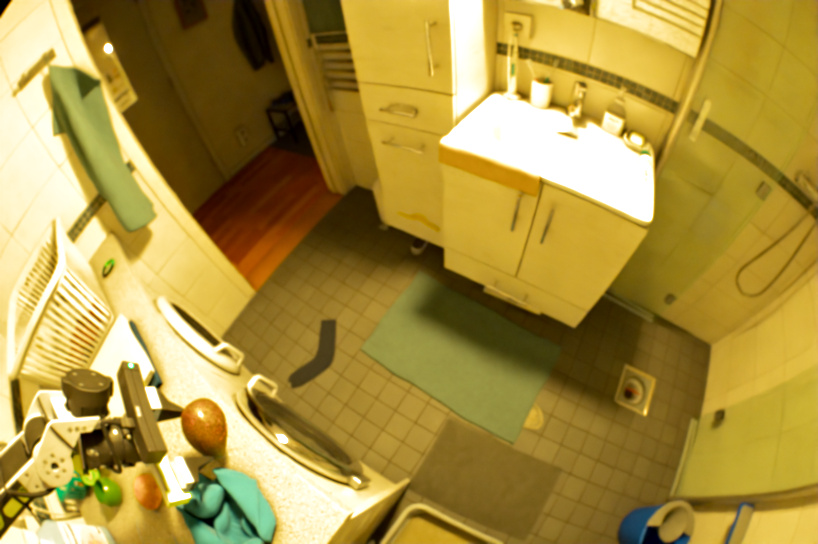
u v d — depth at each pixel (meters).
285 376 1.372
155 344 0.499
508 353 1.349
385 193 1.339
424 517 0.969
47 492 0.082
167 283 1.087
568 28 0.659
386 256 1.688
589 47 0.674
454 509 1.020
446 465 1.122
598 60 0.692
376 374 1.355
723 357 1.054
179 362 0.476
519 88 0.944
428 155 1.023
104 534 0.237
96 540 0.201
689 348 1.235
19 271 0.393
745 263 0.796
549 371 1.282
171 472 0.251
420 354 1.384
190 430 0.311
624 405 1.162
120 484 0.330
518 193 0.800
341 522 0.336
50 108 0.322
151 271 0.991
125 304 0.564
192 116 1.681
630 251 0.709
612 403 1.177
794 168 0.409
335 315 1.525
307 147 2.369
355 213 1.882
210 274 1.301
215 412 0.346
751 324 0.893
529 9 0.670
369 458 1.160
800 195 0.435
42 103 0.281
